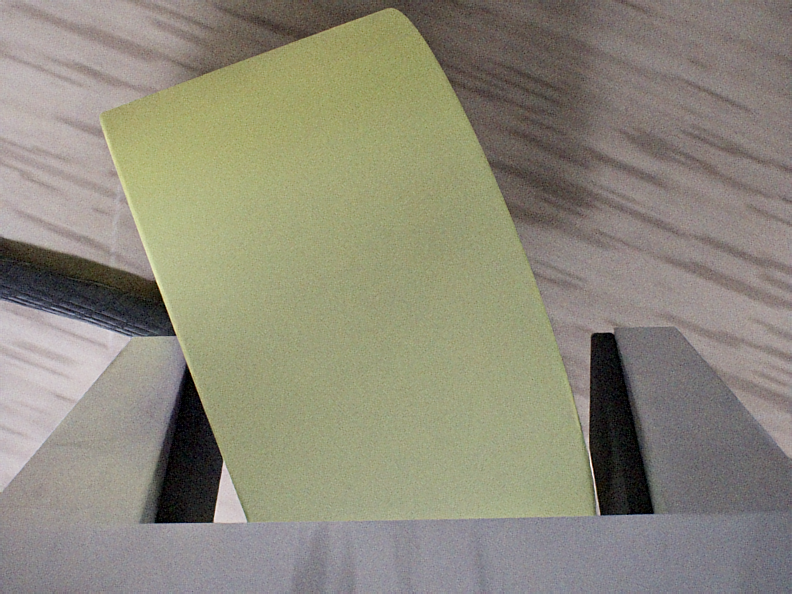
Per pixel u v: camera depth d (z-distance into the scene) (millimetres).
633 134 201
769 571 93
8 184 191
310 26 192
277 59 163
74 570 95
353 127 154
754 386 209
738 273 206
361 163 152
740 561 94
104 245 194
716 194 204
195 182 153
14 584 94
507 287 150
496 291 150
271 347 148
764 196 205
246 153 154
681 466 149
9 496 146
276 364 148
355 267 149
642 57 199
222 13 190
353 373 149
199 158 154
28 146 190
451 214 150
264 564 95
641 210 203
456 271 150
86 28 188
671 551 95
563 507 159
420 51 158
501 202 150
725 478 147
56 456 154
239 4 191
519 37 196
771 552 95
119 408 163
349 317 149
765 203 205
